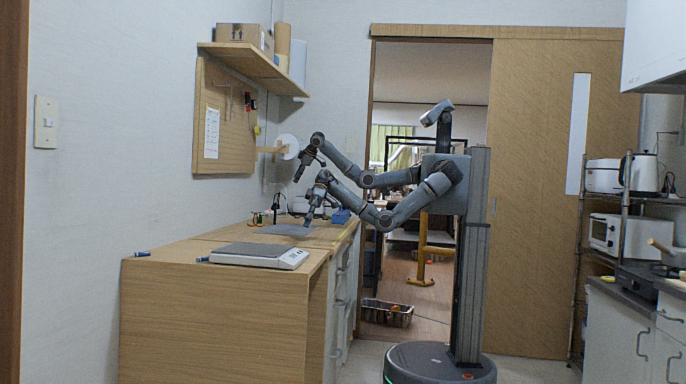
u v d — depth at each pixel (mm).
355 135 3161
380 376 2644
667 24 1881
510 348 3045
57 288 1196
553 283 2999
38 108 1090
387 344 3140
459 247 2253
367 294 4380
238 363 1434
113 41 1363
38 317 1137
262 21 2739
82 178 1265
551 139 2969
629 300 1875
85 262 1298
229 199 2377
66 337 1240
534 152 2984
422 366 2167
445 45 4718
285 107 3217
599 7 2959
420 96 7922
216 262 1447
